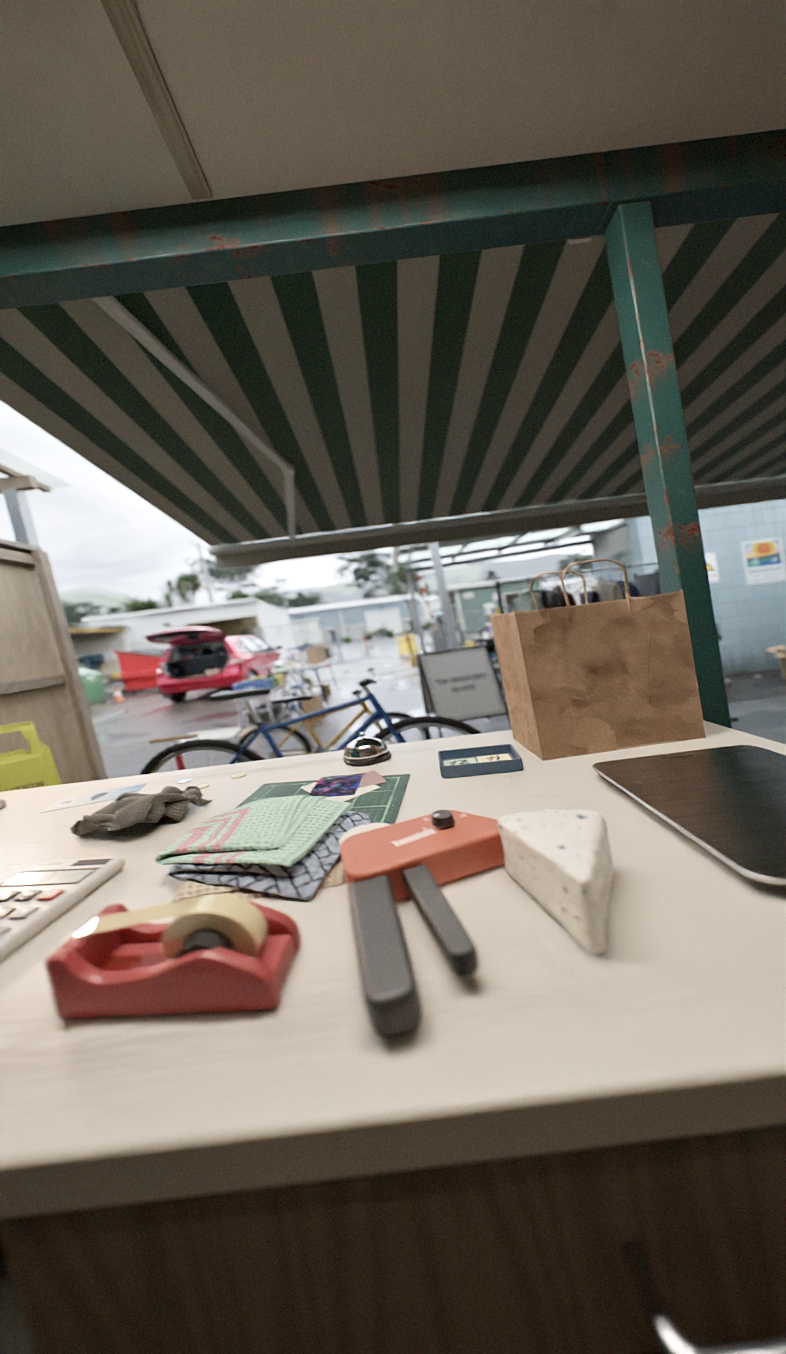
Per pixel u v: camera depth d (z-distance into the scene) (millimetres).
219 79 672
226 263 891
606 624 644
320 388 1646
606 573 9159
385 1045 236
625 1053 217
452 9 627
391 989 239
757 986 244
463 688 3467
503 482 2684
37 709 2308
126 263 863
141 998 273
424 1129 202
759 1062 205
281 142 767
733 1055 210
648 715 655
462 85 717
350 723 2817
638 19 662
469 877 380
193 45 631
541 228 899
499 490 2798
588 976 264
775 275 1383
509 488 2786
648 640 649
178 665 8545
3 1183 202
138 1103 222
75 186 797
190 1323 215
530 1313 216
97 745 2569
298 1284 214
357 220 856
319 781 669
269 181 830
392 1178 210
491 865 386
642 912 312
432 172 850
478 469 2469
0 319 1210
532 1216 212
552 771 603
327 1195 210
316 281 1213
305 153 789
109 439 1796
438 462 2331
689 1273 215
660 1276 215
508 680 745
